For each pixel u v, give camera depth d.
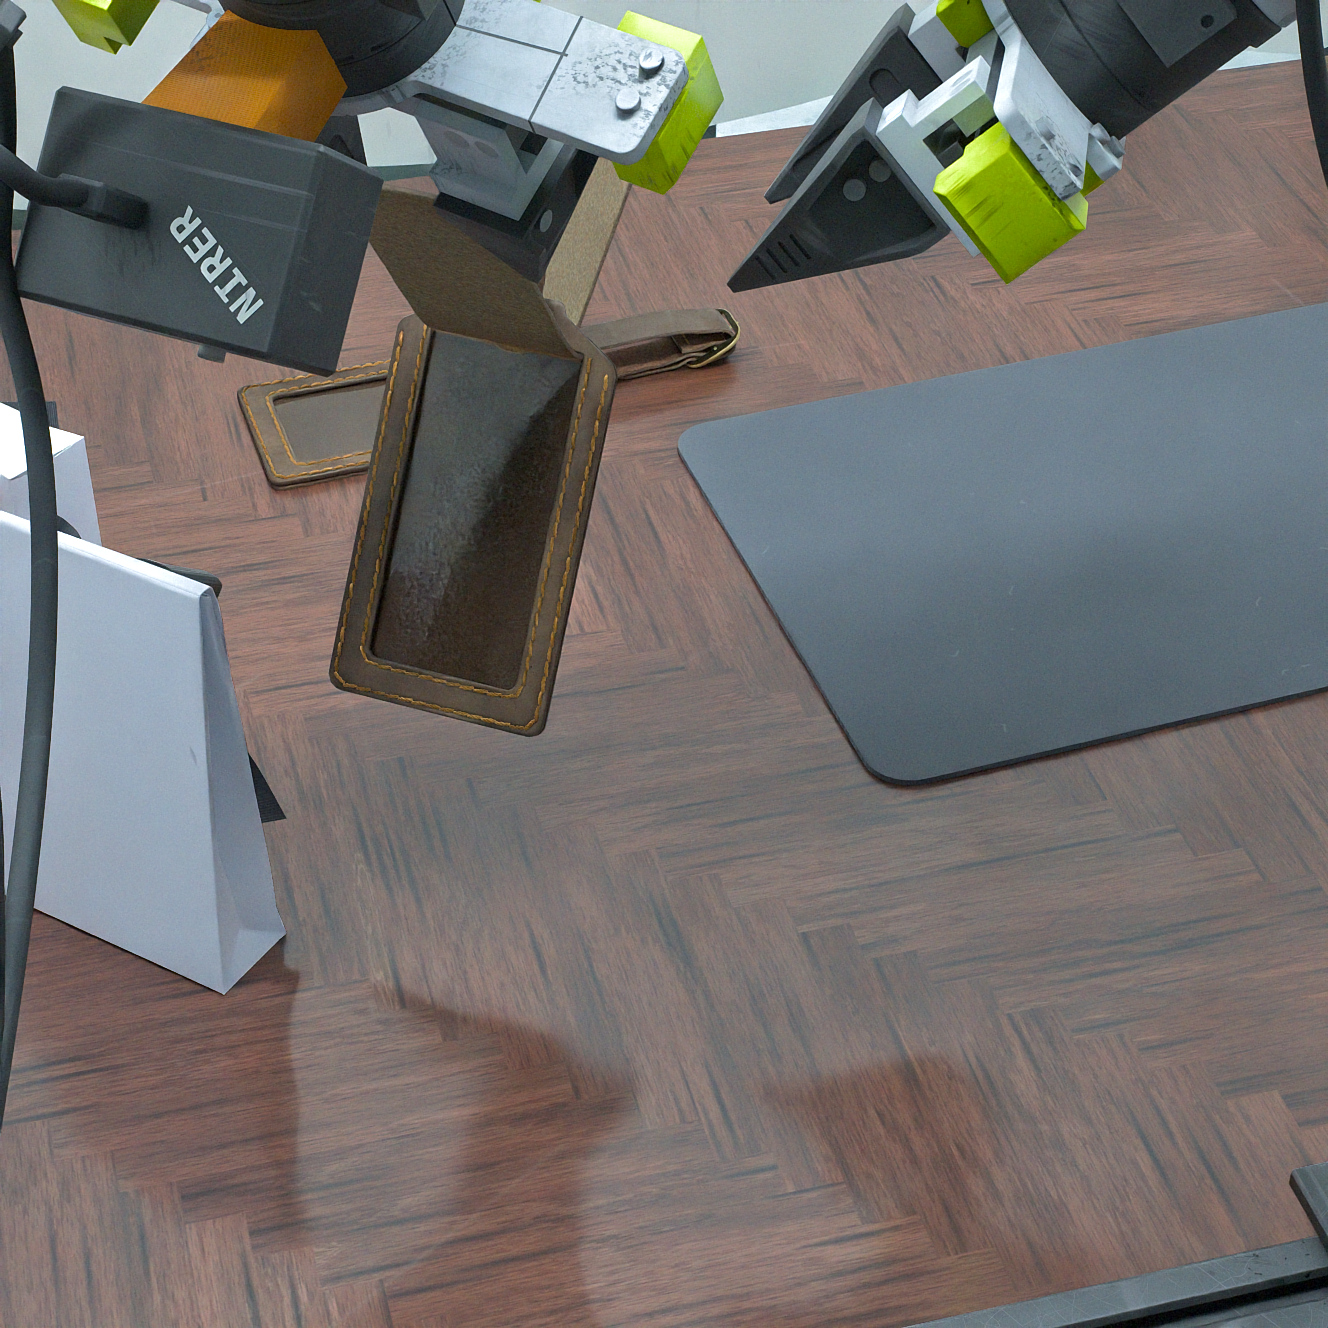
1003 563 0.953
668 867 0.839
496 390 0.791
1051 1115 0.761
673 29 0.625
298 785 0.869
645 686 0.906
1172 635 0.922
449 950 0.812
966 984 0.800
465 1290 0.715
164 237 0.588
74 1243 0.728
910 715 0.890
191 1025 0.789
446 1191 0.741
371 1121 0.760
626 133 0.611
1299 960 0.806
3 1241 0.729
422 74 0.628
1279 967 0.804
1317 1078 0.771
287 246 0.579
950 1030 0.786
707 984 0.800
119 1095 0.769
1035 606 0.934
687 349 1.050
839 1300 0.712
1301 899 0.826
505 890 0.831
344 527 0.976
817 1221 0.732
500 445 0.791
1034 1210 0.735
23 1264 0.723
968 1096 0.766
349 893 0.831
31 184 0.554
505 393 0.790
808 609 0.934
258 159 0.582
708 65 0.625
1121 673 0.906
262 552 0.965
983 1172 0.745
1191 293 1.094
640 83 0.615
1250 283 1.100
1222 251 1.119
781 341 1.069
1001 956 0.808
